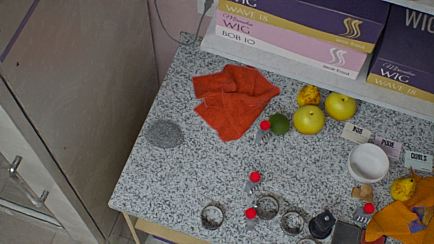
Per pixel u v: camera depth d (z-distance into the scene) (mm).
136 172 1661
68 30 1242
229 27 1236
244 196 1639
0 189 2246
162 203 1622
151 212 1610
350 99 1698
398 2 943
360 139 1728
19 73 1089
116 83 1677
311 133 1692
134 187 1640
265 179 1664
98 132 1657
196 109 1753
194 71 1816
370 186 1587
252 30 1215
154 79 2091
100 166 1780
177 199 1629
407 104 1219
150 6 1766
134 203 1620
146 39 1834
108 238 2166
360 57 1163
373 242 1578
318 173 1677
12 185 2254
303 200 1640
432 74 1138
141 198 1627
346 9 1077
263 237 1589
